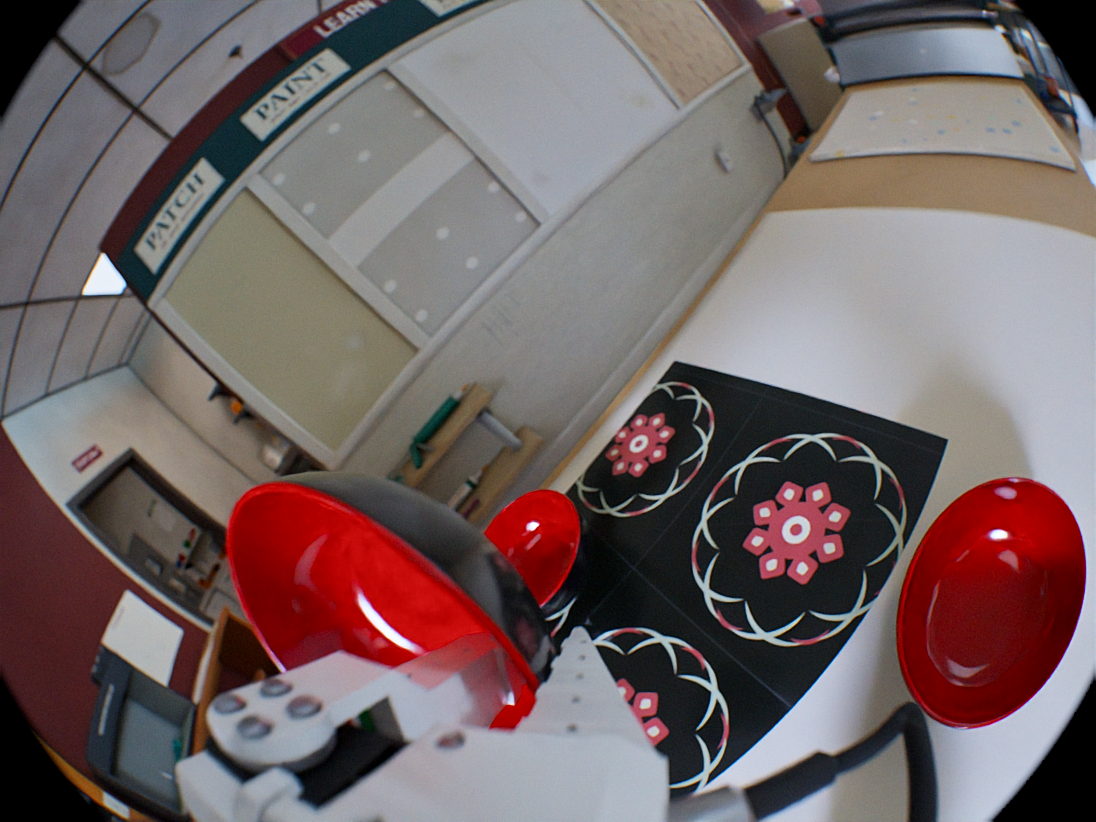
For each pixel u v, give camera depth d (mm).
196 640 1255
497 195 1431
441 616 121
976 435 134
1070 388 69
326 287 1251
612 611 256
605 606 263
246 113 890
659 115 1626
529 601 83
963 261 185
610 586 273
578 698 56
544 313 1646
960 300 178
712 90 1696
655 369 414
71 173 469
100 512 2161
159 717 601
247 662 1361
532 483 1809
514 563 330
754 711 143
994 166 161
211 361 1094
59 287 800
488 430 1555
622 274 1759
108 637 672
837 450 213
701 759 139
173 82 756
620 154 1599
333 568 125
